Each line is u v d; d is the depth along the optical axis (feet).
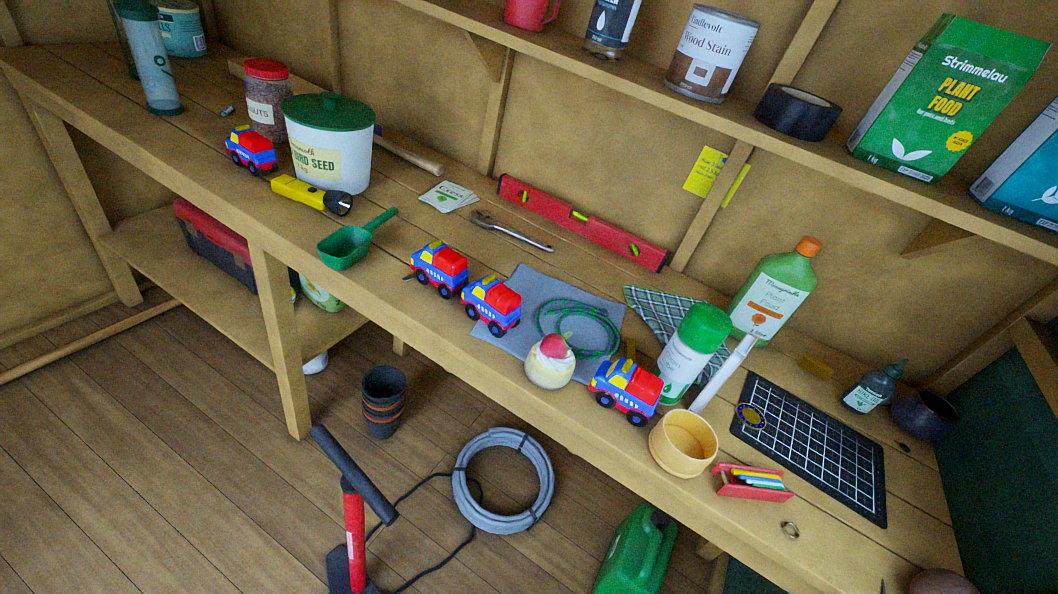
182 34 4.173
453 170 3.826
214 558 3.722
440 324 2.439
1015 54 1.813
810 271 2.572
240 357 5.184
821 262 3.010
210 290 4.502
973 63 1.866
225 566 3.698
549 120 3.483
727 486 1.981
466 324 2.484
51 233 4.593
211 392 4.789
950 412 2.586
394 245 2.866
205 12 4.713
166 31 4.117
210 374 4.941
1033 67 1.811
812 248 2.496
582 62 2.416
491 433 4.856
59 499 3.784
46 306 4.867
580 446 2.314
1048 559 1.875
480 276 2.830
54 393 4.416
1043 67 2.125
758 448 2.288
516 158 3.796
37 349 4.709
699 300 3.188
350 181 3.095
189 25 4.176
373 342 5.791
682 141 3.075
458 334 2.414
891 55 2.360
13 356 4.597
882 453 2.464
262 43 4.643
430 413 5.203
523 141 3.684
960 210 1.933
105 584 3.448
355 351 5.619
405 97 4.066
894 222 2.703
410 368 5.617
